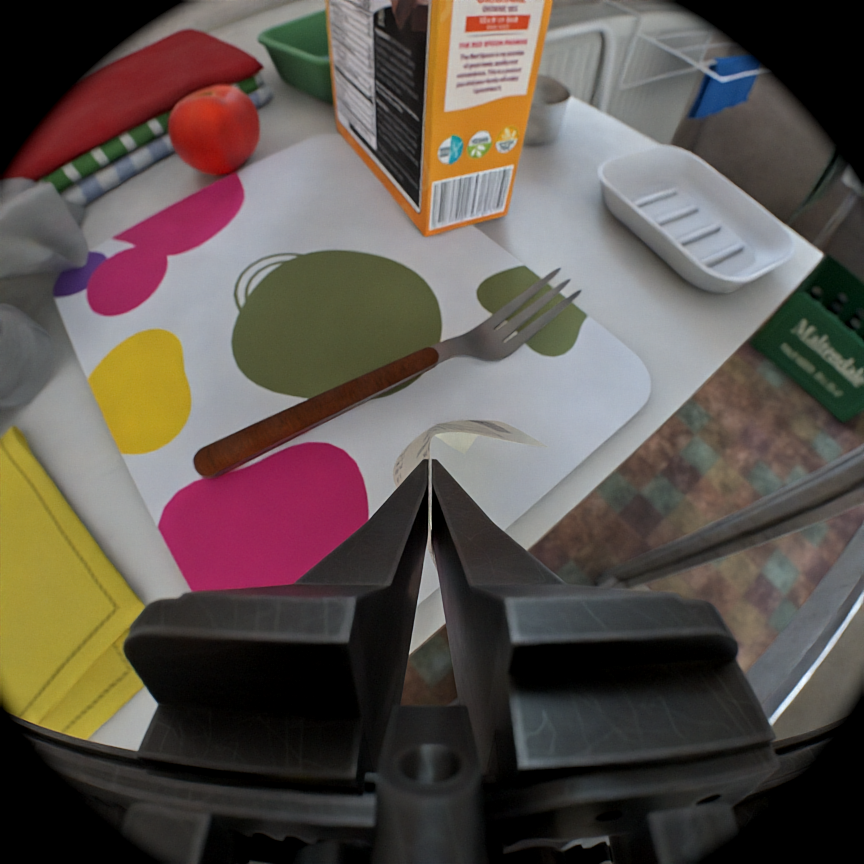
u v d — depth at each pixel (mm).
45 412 217
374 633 63
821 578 1021
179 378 219
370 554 80
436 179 227
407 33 181
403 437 204
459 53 175
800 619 217
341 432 205
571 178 296
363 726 56
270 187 287
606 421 207
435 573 177
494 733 57
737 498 1122
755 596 1010
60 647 162
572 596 52
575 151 311
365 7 201
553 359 222
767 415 1231
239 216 274
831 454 1174
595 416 208
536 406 210
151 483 195
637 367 220
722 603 1007
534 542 187
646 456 1178
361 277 248
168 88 285
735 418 1227
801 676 169
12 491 191
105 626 166
